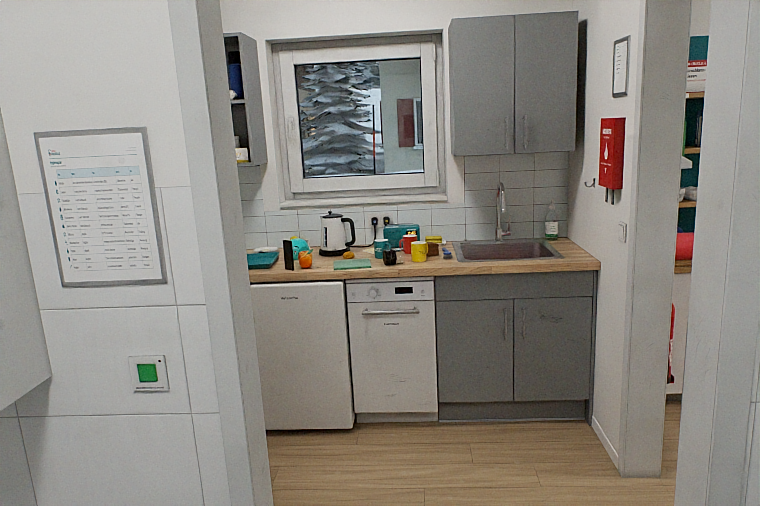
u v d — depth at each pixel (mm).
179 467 1266
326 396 2926
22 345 1141
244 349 1242
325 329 2842
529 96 2839
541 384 2912
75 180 1124
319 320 2833
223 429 1229
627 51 2267
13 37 1074
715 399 1160
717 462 1185
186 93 1071
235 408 1216
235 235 1209
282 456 2816
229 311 1166
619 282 2480
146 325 1193
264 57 3174
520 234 3318
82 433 1260
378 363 2921
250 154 2999
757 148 1039
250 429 1263
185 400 1228
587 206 2900
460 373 2922
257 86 3128
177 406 1232
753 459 1189
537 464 2644
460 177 3267
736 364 1134
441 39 3225
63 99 1096
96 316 1194
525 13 3051
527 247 3213
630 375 2406
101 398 1237
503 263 2778
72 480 1289
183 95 1072
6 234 1109
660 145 2187
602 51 2587
